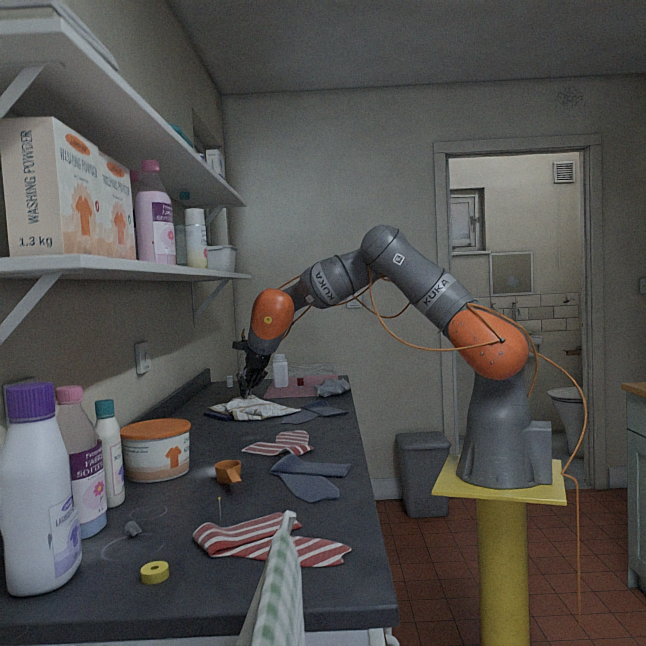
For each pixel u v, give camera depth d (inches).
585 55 114.41
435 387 132.16
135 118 43.37
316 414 69.25
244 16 90.72
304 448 53.62
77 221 36.99
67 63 32.51
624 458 133.38
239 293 130.57
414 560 104.30
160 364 72.15
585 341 133.23
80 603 29.59
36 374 41.79
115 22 62.06
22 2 29.74
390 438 133.09
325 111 127.47
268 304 66.20
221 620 27.99
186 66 94.79
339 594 29.20
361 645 28.08
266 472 48.97
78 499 36.71
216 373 106.75
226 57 106.44
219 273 66.86
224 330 117.01
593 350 130.96
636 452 87.38
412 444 121.10
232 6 87.31
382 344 131.42
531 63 117.29
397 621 28.00
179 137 51.13
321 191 128.81
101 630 28.04
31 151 34.23
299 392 83.83
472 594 92.19
